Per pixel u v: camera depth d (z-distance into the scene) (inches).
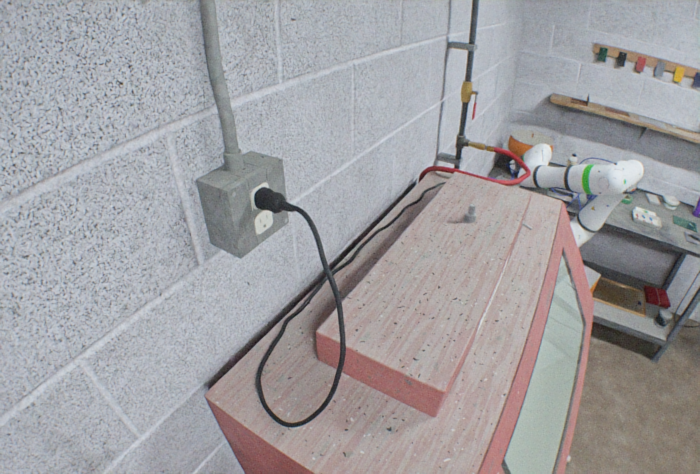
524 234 33.51
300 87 23.32
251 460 23.43
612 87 79.24
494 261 26.21
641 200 80.25
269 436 18.86
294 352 23.59
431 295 23.68
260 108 20.98
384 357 19.91
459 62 48.57
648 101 75.51
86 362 15.73
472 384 21.24
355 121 30.25
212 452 26.80
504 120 93.16
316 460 17.77
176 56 15.41
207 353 23.18
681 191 79.38
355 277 29.35
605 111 77.70
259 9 18.38
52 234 12.97
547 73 86.95
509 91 89.15
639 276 95.76
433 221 30.45
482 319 23.33
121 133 14.42
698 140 66.48
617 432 66.92
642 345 85.24
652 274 93.07
